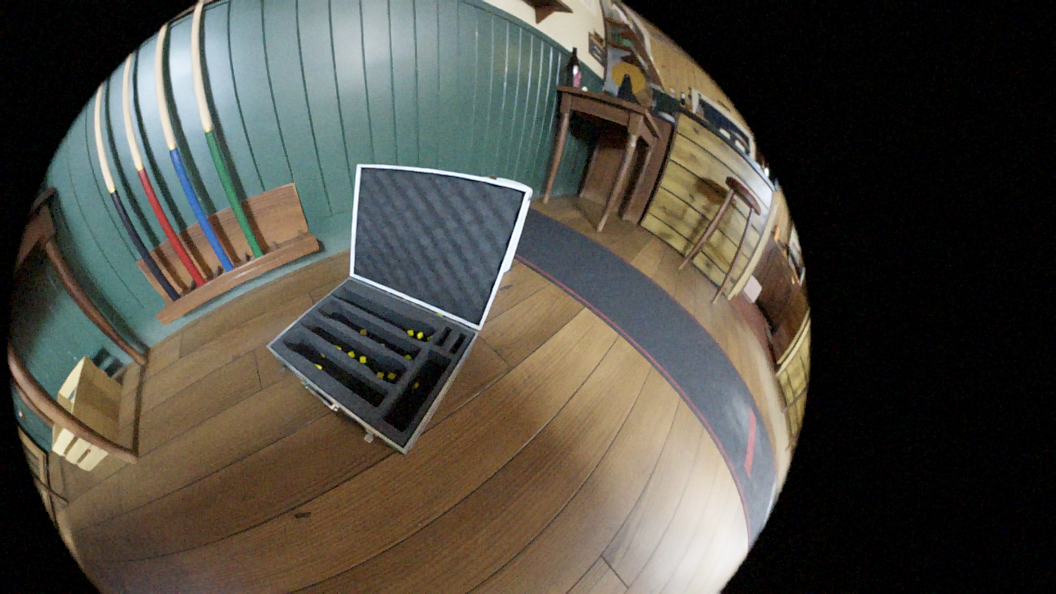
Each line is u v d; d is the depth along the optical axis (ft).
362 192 1.639
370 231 1.777
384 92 1.602
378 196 1.579
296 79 1.139
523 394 1.480
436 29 1.114
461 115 2.149
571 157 3.704
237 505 1.028
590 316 1.928
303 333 1.689
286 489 1.128
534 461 1.196
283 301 2.174
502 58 1.592
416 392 1.493
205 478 1.103
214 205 1.555
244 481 1.131
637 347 1.653
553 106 2.486
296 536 0.960
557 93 2.273
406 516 1.055
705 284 2.510
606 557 0.732
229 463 1.193
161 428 1.282
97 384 1.082
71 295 0.664
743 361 1.318
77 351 1.014
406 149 2.220
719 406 1.091
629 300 2.067
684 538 0.547
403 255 1.723
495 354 1.698
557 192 4.335
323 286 2.291
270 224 1.983
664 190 2.826
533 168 3.453
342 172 2.068
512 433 1.318
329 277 2.388
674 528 0.653
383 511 1.073
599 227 3.202
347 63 1.209
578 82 1.816
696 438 1.017
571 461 1.164
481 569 0.847
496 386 1.530
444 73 1.628
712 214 1.928
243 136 1.292
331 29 0.837
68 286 0.601
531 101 2.294
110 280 1.142
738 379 1.178
